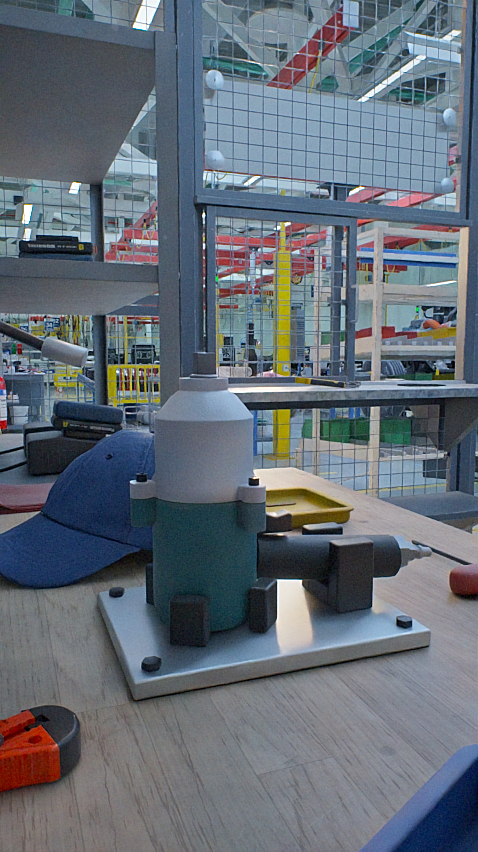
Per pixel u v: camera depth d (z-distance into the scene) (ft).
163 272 3.523
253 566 1.418
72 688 1.227
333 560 1.489
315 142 7.111
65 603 1.654
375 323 12.396
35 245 3.698
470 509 7.102
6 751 0.938
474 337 7.932
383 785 0.946
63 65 3.571
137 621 1.444
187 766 0.991
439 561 1.995
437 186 7.716
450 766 0.808
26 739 0.966
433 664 1.322
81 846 0.829
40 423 4.716
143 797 0.921
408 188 7.581
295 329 22.462
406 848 0.697
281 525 1.493
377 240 12.218
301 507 2.653
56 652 1.378
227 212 6.631
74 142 4.837
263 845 0.830
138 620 1.449
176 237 3.528
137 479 1.379
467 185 7.725
